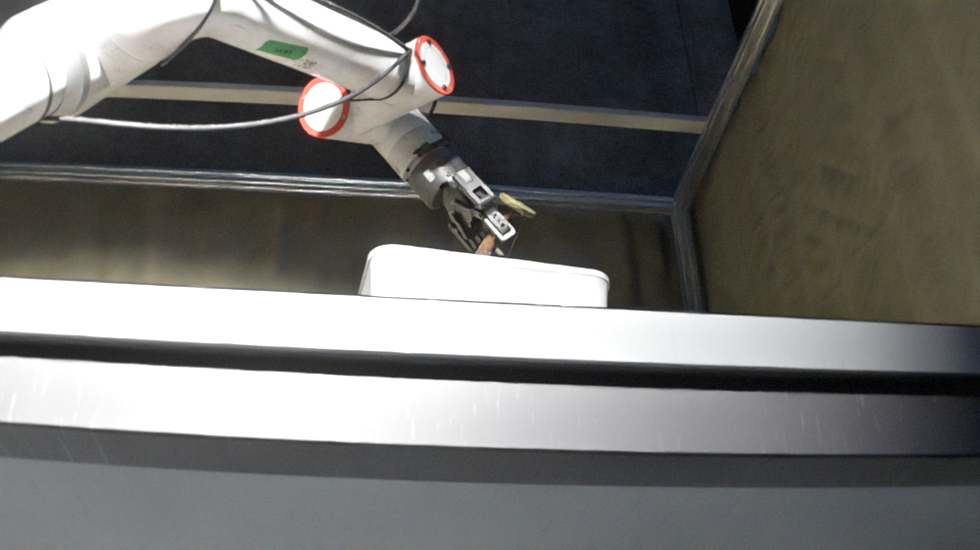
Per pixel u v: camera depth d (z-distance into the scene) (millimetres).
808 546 763
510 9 2599
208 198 2115
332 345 487
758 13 1735
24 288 480
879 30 1397
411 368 498
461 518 683
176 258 2033
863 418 516
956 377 528
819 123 1578
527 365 502
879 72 1381
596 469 504
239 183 2092
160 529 700
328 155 2268
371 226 2125
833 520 714
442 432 483
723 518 699
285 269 2048
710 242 2077
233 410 474
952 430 519
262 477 618
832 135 1539
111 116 2240
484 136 2362
